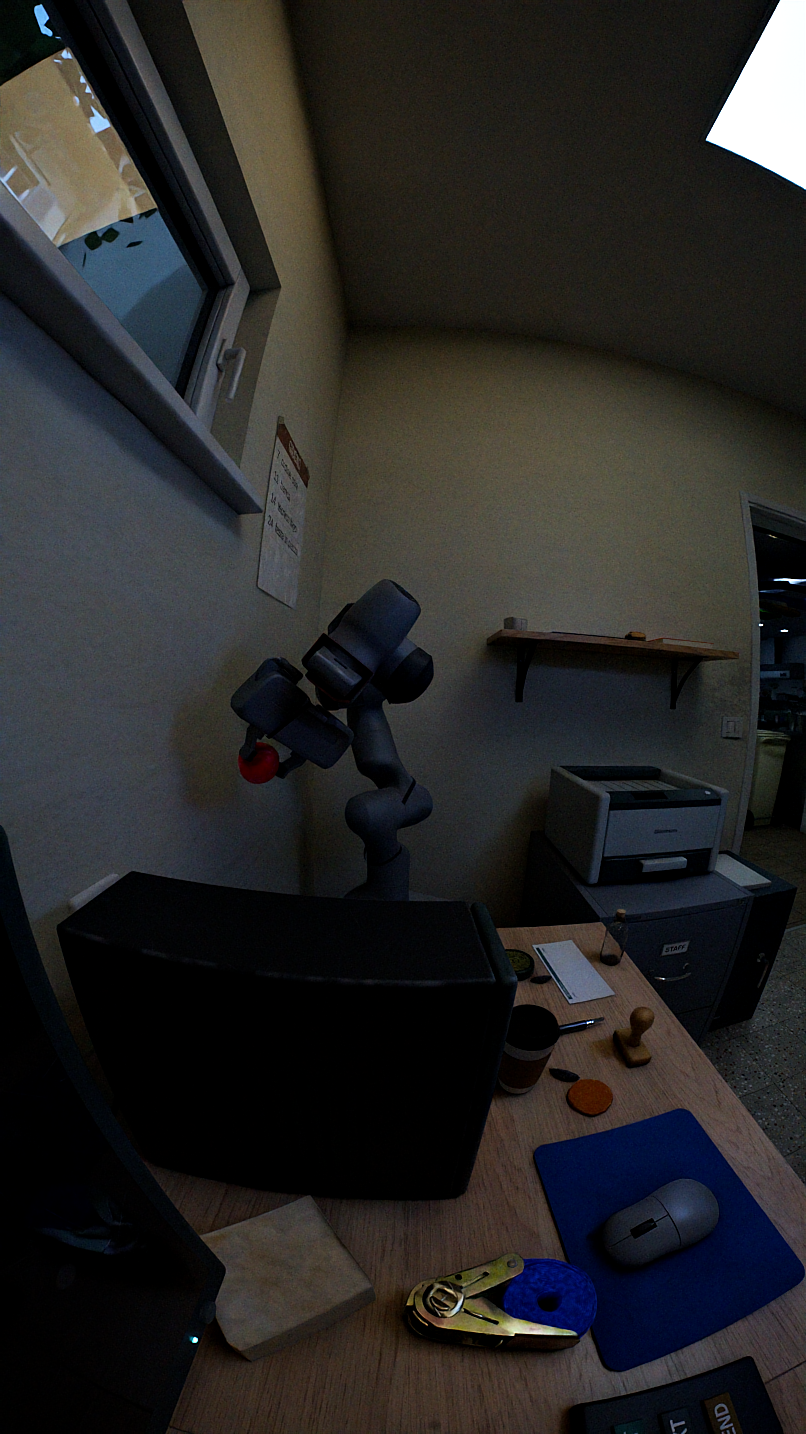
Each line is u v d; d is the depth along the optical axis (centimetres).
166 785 52.2
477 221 82.0
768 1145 19.3
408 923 27.3
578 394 136.8
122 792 42.2
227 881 71.4
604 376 136.1
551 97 35.6
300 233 65.2
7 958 7.7
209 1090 20.5
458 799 143.7
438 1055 20.8
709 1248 11.6
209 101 19.9
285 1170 21.1
